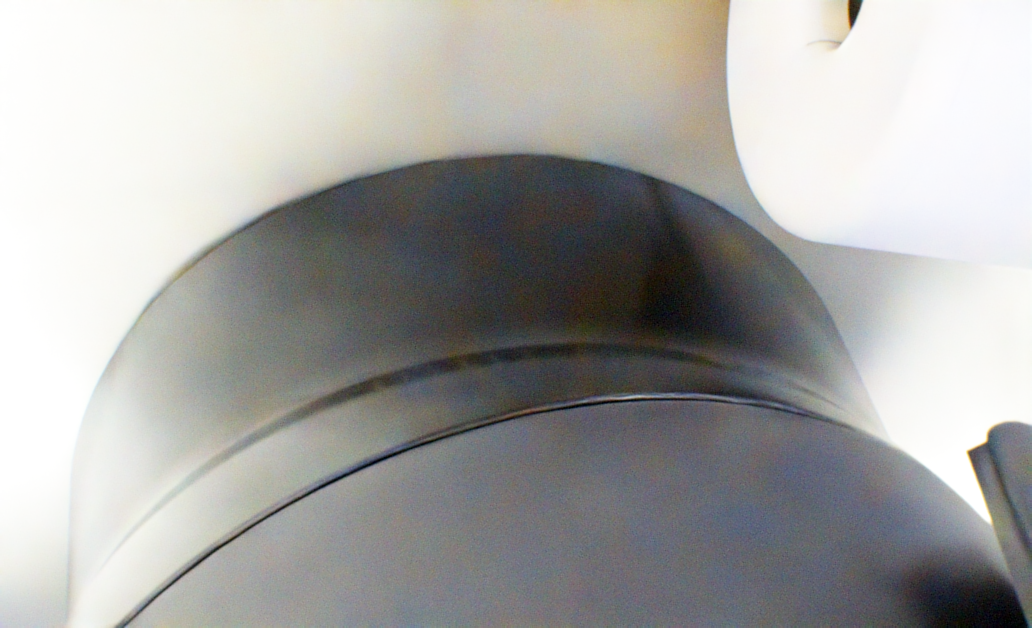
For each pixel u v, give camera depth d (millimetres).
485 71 107
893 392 127
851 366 113
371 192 108
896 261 120
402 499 82
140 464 102
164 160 108
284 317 102
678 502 81
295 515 84
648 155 113
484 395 88
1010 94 82
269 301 104
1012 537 79
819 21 95
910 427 129
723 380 92
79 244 110
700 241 109
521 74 108
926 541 85
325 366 97
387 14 104
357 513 82
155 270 112
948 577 84
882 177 85
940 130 82
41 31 102
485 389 89
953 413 129
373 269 102
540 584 78
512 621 76
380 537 81
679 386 90
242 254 108
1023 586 76
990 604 85
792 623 78
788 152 93
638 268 103
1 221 108
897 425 129
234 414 98
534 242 103
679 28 108
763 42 98
